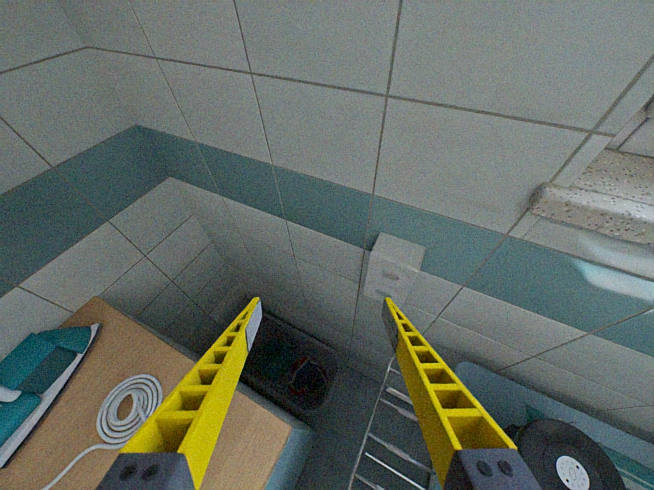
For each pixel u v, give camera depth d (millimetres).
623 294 328
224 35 325
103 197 574
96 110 510
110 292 664
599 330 391
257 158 471
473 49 225
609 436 458
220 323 1174
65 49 442
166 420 100
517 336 497
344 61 281
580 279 341
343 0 242
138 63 434
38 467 422
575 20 186
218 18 312
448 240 401
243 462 421
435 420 105
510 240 348
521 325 467
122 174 594
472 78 240
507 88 233
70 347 494
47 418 466
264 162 472
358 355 1132
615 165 291
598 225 260
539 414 482
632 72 191
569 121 230
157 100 484
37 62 419
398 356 157
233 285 1164
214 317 1116
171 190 721
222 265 1043
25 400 444
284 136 402
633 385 444
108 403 474
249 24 300
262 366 1301
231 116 424
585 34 189
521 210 311
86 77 479
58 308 569
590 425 470
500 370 631
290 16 273
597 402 534
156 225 717
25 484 409
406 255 424
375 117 312
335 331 1030
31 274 507
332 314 899
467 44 224
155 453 87
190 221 819
